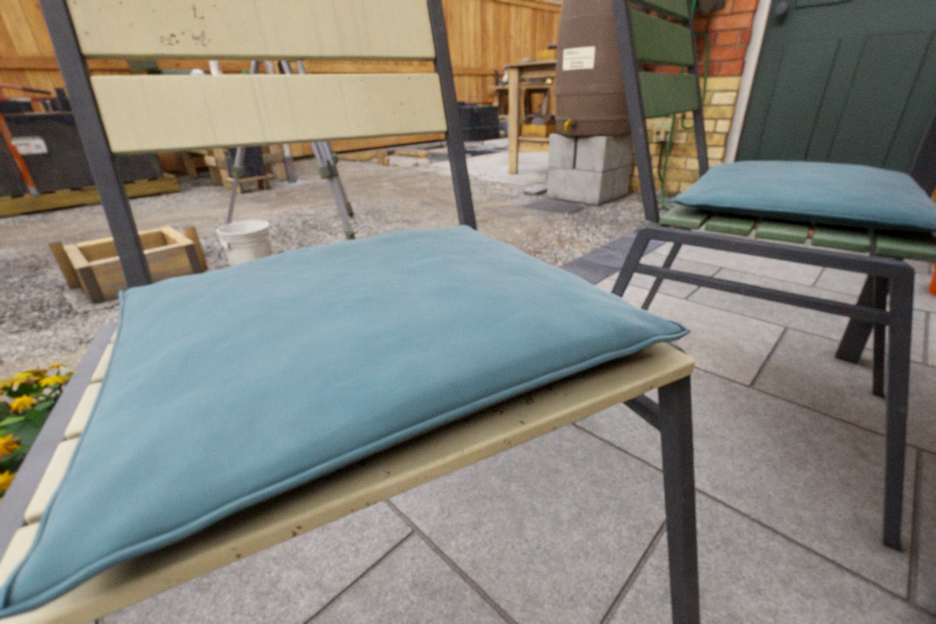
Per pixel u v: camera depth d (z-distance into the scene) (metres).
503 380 0.271
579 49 2.433
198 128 0.471
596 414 0.973
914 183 0.713
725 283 0.685
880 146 2.210
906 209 0.583
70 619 0.188
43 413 0.583
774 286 1.566
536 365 0.282
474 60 6.692
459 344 0.279
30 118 2.819
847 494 0.766
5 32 3.325
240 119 0.486
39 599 0.166
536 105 8.056
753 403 0.992
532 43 7.502
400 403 0.243
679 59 0.876
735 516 0.732
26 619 0.183
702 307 1.430
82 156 3.048
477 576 0.653
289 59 0.507
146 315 0.336
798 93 2.362
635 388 0.319
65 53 0.417
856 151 2.279
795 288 1.546
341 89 0.528
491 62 6.953
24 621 0.182
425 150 5.844
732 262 1.791
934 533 0.696
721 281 0.689
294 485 0.212
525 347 0.284
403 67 5.832
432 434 0.276
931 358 1.133
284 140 0.508
